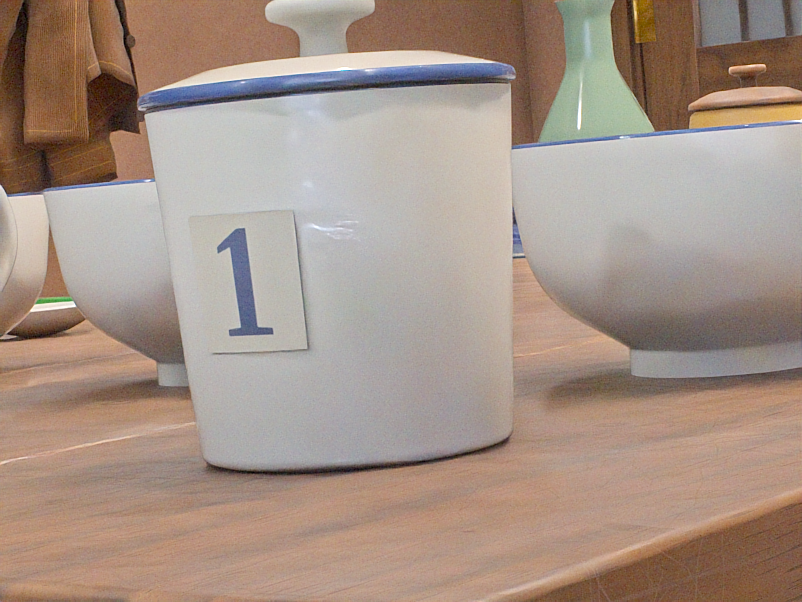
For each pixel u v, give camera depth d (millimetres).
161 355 564
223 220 370
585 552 275
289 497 346
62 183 3022
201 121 370
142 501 356
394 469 369
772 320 467
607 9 1312
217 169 369
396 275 367
